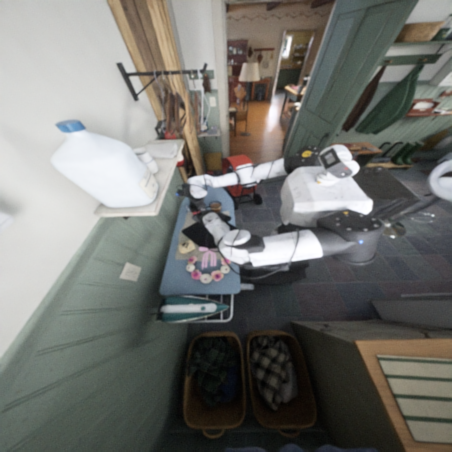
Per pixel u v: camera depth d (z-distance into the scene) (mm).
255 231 1938
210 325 1298
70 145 317
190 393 967
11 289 282
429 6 1402
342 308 1349
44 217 339
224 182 768
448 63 1718
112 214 460
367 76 1171
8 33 296
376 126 2179
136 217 672
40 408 312
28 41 327
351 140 2573
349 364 641
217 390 975
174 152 689
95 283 453
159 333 818
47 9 367
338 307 1355
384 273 1540
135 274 631
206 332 1208
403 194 421
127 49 676
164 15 1162
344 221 364
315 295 1426
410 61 1713
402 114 1999
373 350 557
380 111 2046
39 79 343
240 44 5196
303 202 454
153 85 1849
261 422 808
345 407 679
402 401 473
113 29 593
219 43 1566
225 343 1126
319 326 1004
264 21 4787
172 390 940
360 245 344
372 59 1122
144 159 527
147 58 1663
